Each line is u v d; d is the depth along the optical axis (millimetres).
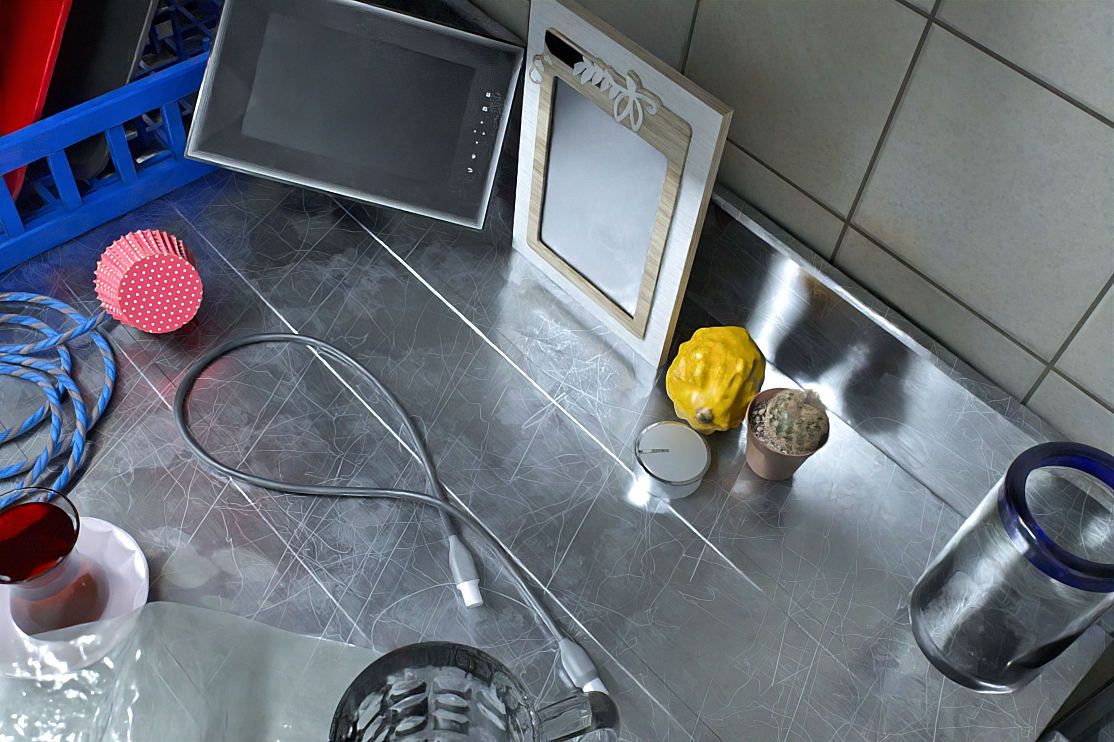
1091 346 588
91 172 785
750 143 705
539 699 601
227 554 639
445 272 796
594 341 767
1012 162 567
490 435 709
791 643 635
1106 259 555
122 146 765
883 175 636
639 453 685
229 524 651
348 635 614
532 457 701
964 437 665
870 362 694
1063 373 612
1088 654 647
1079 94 520
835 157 657
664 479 675
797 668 626
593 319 780
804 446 673
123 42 773
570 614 634
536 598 632
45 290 752
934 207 620
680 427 700
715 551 670
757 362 698
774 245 706
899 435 708
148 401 702
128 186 791
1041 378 625
